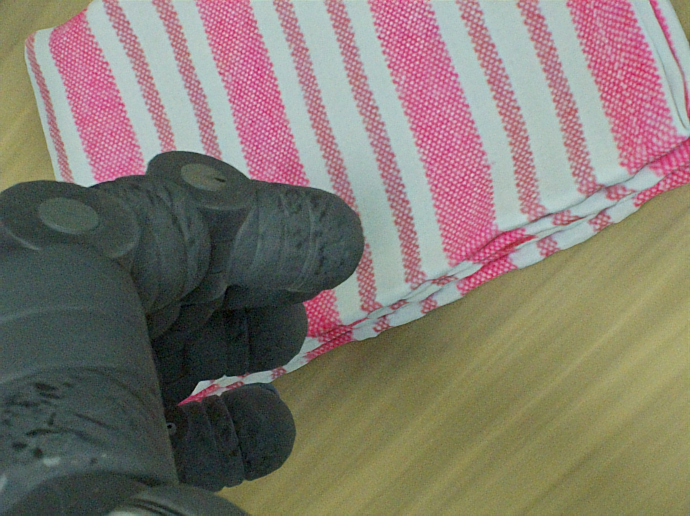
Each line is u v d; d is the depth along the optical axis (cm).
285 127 36.1
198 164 16.4
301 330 22.0
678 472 29.8
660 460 30.1
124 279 13.2
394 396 34.3
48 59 40.2
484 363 32.9
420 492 33.5
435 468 33.3
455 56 33.4
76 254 13.0
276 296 19.8
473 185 32.2
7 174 43.8
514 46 32.4
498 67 32.7
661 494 30.0
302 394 35.9
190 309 19.3
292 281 16.9
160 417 11.5
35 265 12.6
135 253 14.2
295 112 36.0
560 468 31.4
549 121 31.1
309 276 16.9
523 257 32.2
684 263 30.4
